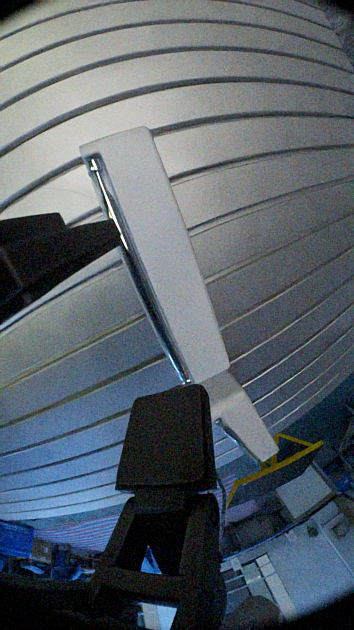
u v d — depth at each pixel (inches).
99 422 9.62
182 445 2.11
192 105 6.21
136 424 2.65
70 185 6.14
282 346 11.13
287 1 4.13
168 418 2.56
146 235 3.89
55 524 63.10
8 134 4.64
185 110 6.23
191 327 4.73
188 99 6.07
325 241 9.93
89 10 3.17
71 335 7.76
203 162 7.14
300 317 11.00
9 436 8.15
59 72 4.27
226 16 4.48
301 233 9.86
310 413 78.08
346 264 10.99
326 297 11.40
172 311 4.49
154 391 9.62
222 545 103.85
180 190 7.29
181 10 4.04
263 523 122.93
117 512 67.87
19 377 7.98
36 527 61.59
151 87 5.62
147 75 5.29
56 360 8.05
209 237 8.15
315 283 10.52
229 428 6.46
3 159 4.94
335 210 9.57
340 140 8.33
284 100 6.88
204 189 7.50
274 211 8.57
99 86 5.02
